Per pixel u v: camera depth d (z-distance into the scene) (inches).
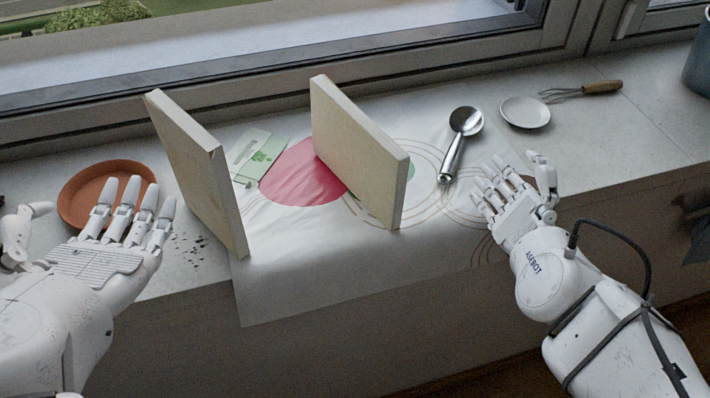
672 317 58.44
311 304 30.30
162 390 36.81
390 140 27.62
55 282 13.39
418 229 31.23
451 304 40.97
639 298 19.63
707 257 43.54
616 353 17.35
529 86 41.19
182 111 25.34
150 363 33.85
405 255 31.00
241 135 36.64
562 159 35.68
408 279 31.66
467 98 39.93
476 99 39.93
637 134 37.61
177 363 34.85
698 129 38.15
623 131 37.79
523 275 22.09
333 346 39.91
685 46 45.77
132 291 16.26
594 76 42.31
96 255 16.74
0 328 11.10
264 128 37.18
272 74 36.28
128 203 19.85
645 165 35.46
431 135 37.01
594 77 42.22
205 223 31.05
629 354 17.01
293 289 29.58
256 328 34.73
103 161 33.44
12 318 11.46
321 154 34.37
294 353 38.81
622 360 17.11
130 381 34.68
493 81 41.53
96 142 35.66
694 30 46.09
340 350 40.75
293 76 36.87
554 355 19.18
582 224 38.36
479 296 41.49
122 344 31.42
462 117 38.01
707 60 38.96
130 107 34.64
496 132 37.36
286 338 36.87
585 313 19.28
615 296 18.26
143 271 16.98
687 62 41.40
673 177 36.02
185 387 37.50
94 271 15.89
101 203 19.68
